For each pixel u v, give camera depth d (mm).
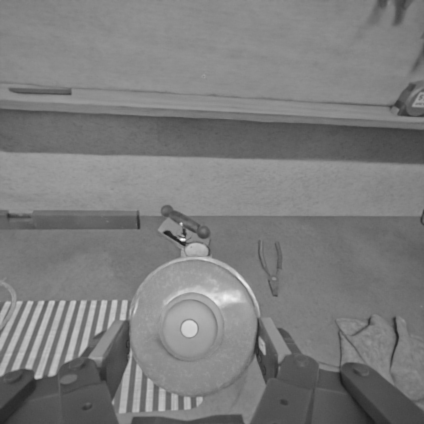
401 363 568
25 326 578
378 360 568
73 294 643
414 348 620
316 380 95
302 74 636
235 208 904
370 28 590
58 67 578
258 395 528
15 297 618
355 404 95
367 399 86
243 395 526
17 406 89
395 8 572
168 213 763
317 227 891
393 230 915
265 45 591
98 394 81
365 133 774
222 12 546
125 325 140
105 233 788
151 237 793
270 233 851
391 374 566
